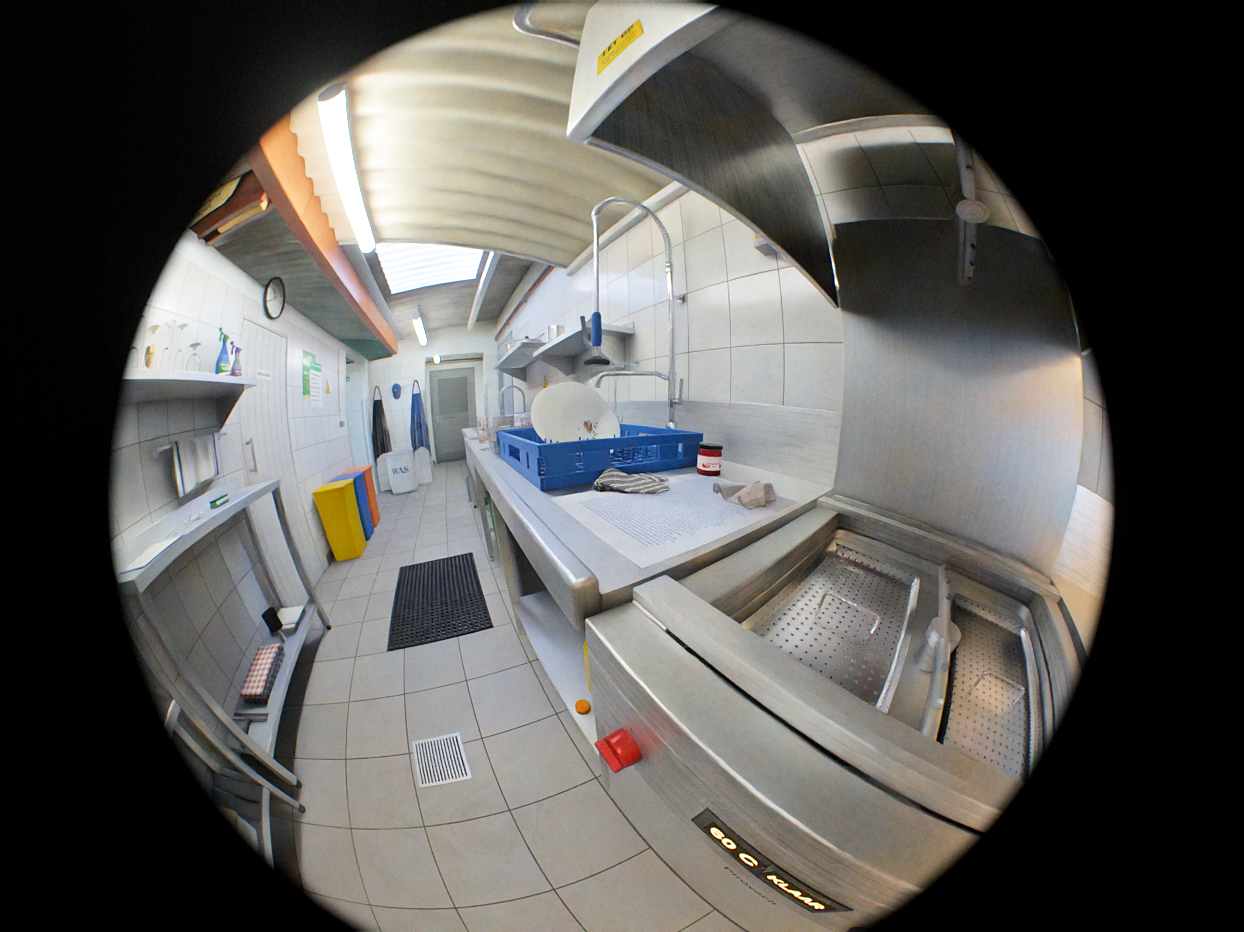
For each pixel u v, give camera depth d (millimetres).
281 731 331
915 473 368
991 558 192
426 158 417
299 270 795
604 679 247
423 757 572
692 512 479
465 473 4654
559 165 642
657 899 197
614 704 239
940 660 134
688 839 174
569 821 461
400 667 940
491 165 578
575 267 1501
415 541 2162
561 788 573
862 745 81
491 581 1693
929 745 53
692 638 213
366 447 3314
